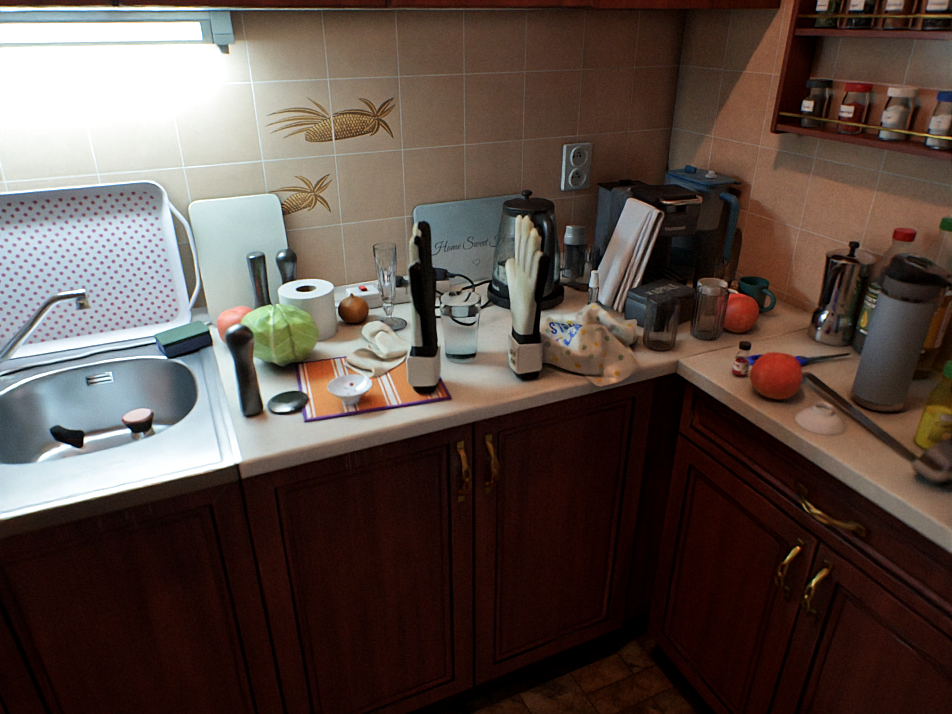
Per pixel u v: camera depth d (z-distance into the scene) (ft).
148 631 3.642
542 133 5.418
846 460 3.327
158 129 4.304
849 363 4.247
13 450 4.027
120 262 4.484
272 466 3.412
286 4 3.414
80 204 4.281
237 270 4.730
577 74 5.333
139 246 4.498
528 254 3.677
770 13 4.787
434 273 3.928
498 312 4.991
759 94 5.004
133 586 3.492
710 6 4.482
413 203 5.213
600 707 5.201
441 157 5.153
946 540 2.903
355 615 4.220
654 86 5.665
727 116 5.321
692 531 4.652
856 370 4.164
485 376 4.110
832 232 4.664
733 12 5.079
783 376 3.709
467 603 4.572
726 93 5.287
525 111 5.281
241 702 4.127
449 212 5.333
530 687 5.357
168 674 3.814
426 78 4.864
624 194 5.224
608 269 5.056
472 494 4.234
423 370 3.783
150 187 4.396
